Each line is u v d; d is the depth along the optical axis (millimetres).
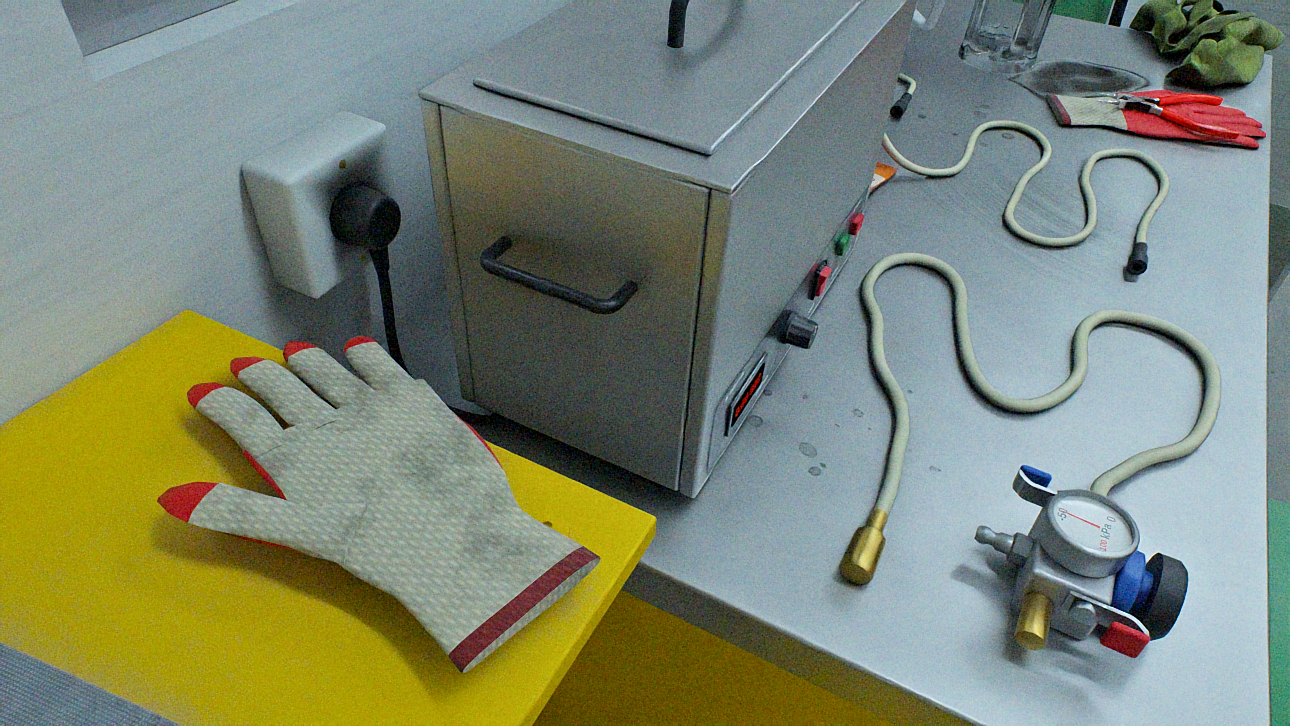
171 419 435
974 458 606
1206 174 920
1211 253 810
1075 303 744
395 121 602
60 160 412
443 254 525
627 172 425
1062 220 842
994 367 678
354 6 536
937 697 474
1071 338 709
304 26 508
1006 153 937
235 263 521
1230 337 719
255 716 327
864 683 491
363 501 373
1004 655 495
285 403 421
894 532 555
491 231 494
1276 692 1483
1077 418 640
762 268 501
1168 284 771
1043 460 608
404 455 395
